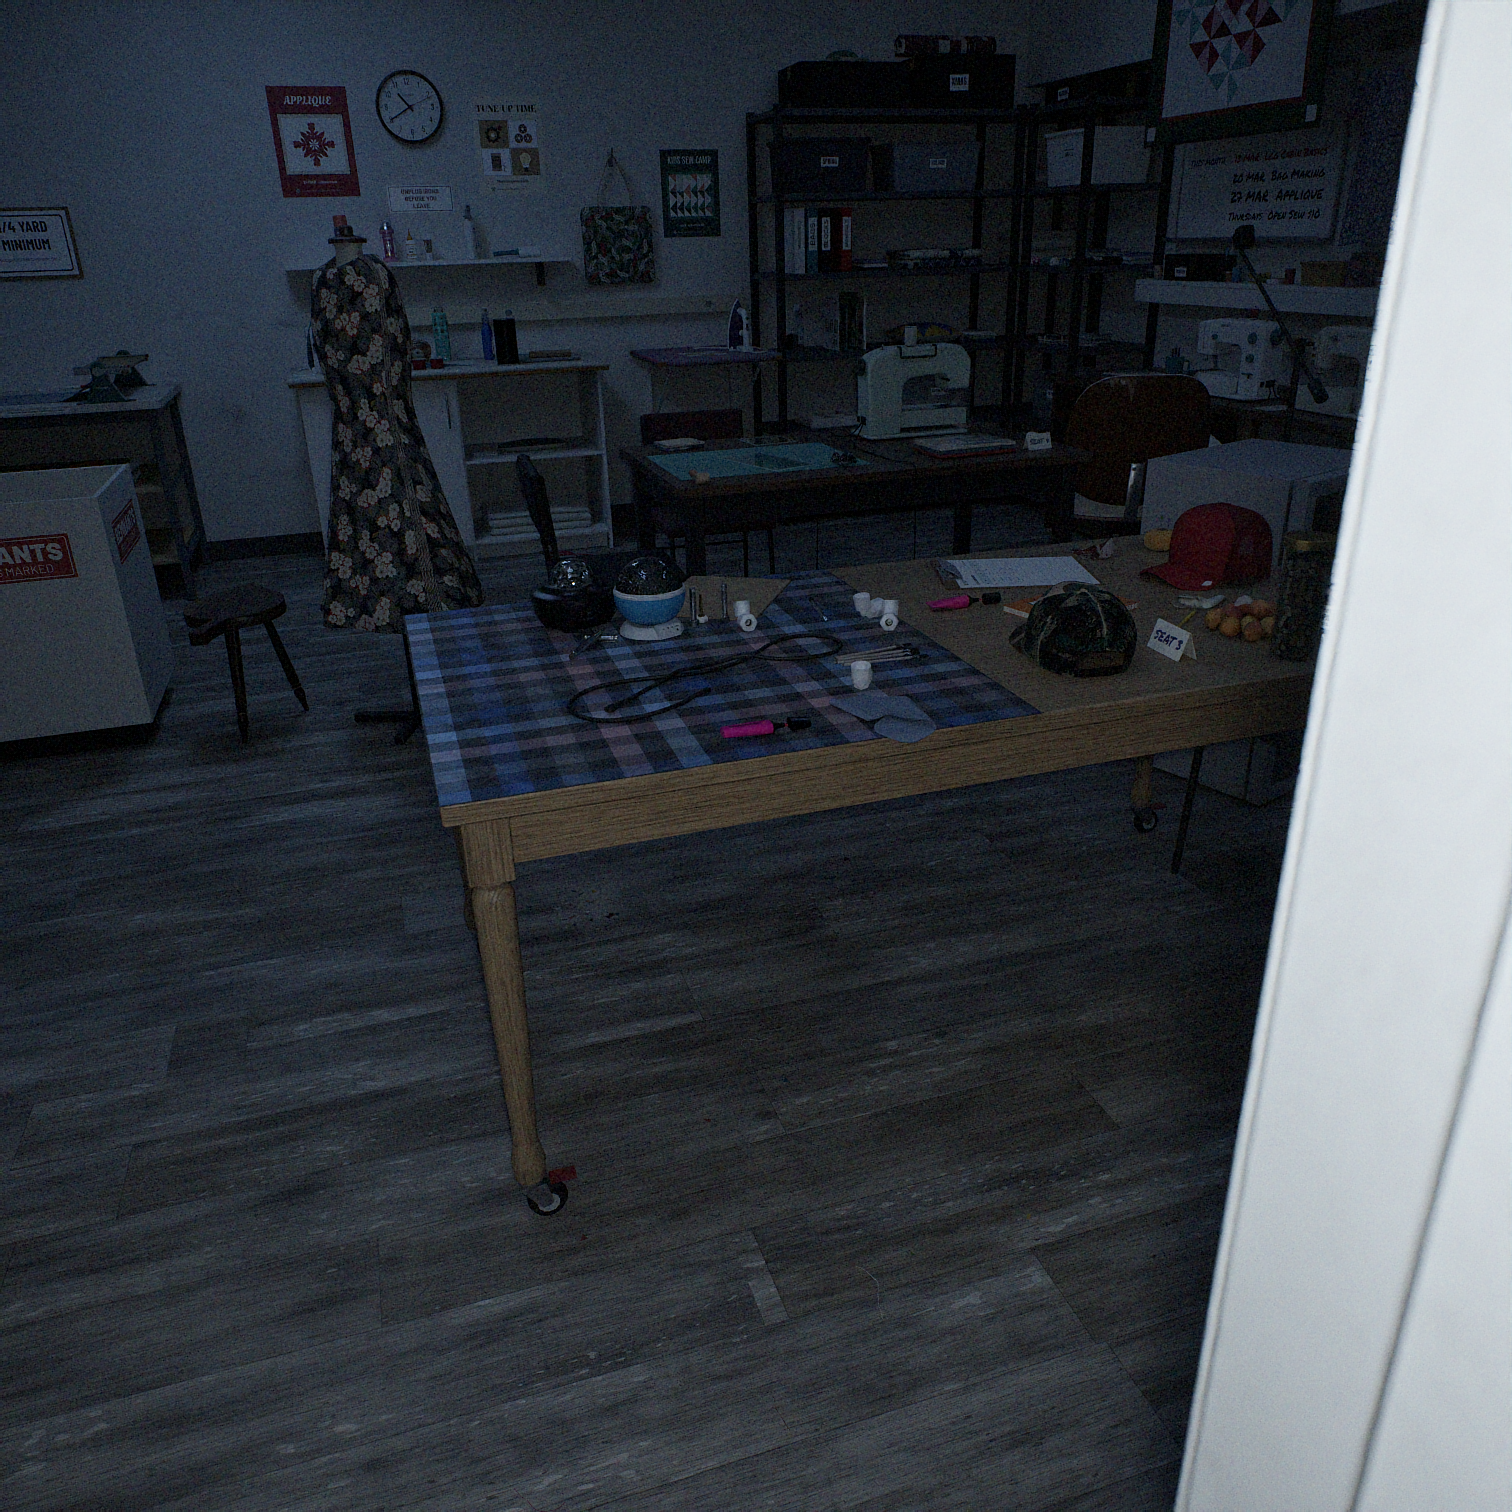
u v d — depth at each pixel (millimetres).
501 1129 2077
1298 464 2993
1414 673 173
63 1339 1699
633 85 5725
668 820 1689
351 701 4051
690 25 5705
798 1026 2325
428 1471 1502
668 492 3725
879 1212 1878
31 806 3346
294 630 4821
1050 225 6630
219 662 4472
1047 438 3866
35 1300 1764
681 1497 1462
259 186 5405
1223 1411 248
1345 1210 204
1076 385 5596
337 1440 1544
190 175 5309
